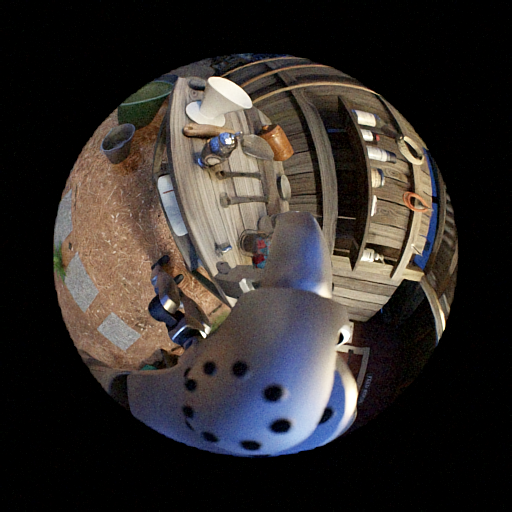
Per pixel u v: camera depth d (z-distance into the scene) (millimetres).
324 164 320
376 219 295
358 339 576
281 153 261
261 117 198
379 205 248
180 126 58
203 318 394
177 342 198
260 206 311
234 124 139
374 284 527
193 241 179
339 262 571
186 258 661
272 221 148
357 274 631
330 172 328
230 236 234
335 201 396
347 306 821
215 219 193
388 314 494
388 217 231
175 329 213
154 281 380
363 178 202
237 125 148
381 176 126
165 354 507
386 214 235
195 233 164
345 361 440
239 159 200
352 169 259
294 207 593
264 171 296
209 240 191
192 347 165
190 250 680
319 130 203
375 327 538
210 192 169
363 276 593
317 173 394
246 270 81
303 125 236
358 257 347
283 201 457
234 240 246
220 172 169
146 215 485
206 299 1090
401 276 228
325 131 190
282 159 290
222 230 212
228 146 94
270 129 175
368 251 336
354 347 518
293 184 512
